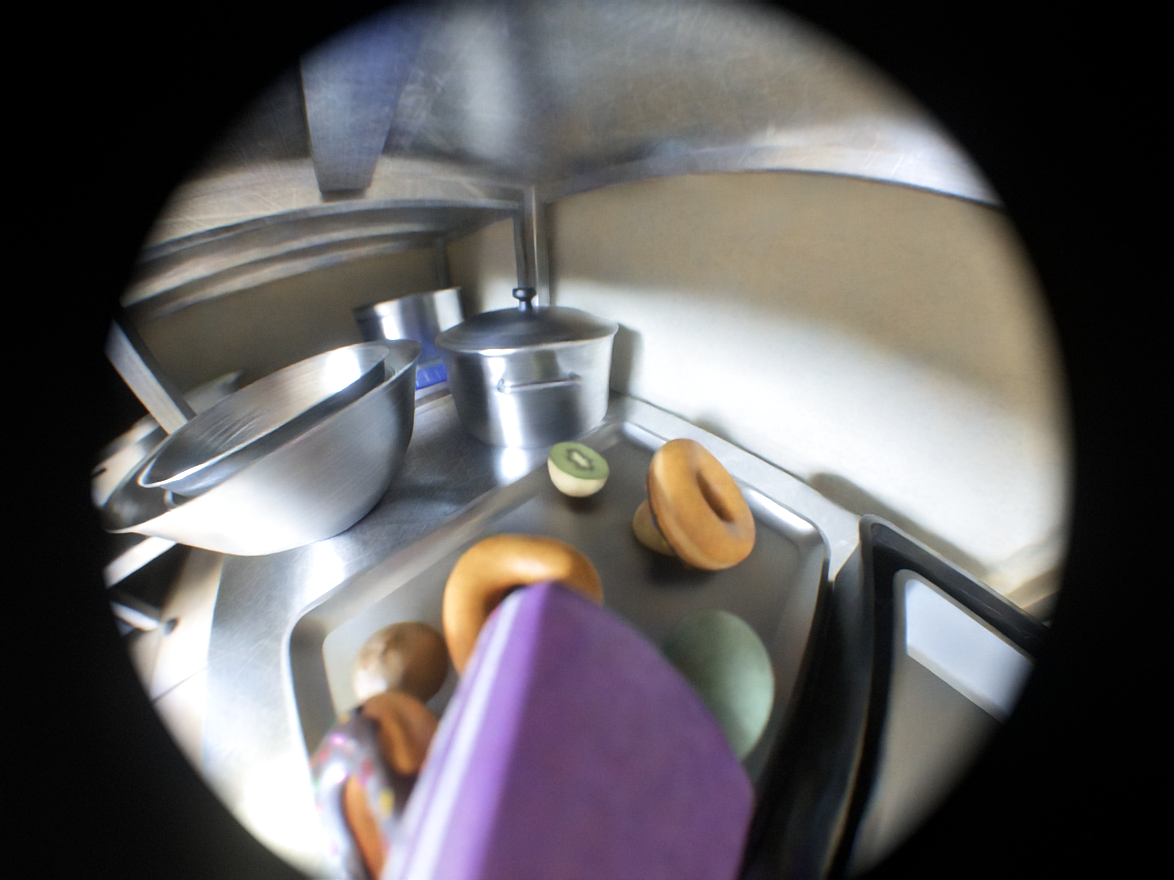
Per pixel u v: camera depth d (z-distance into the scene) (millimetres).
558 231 374
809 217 156
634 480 249
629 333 391
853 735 56
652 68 76
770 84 67
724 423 346
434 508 233
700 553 134
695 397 363
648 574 175
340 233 321
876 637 111
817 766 64
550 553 138
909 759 60
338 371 246
